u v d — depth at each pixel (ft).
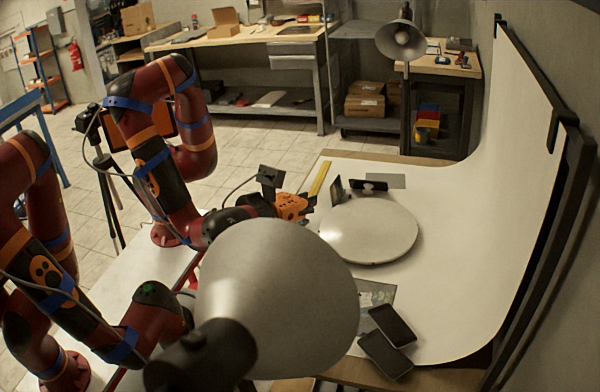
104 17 39.350
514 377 1.992
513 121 2.544
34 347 2.396
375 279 3.379
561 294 1.561
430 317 2.905
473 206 3.660
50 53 15.842
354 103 10.585
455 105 11.597
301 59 10.045
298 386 4.162
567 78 1.735
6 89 19.459
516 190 2.290
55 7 14.635
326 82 12.773
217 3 12.329
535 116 1.885
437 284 3.174
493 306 2.360
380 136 10.823
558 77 1.906
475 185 3.889
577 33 1.505
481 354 2.559
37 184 2.087
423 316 2.943
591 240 1.302
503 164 2.879
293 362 1.199
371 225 3.850
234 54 13.304
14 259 1.640
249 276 1.230
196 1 12.514
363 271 3.478
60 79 17.222
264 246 1.339
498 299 2.307
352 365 2.684
